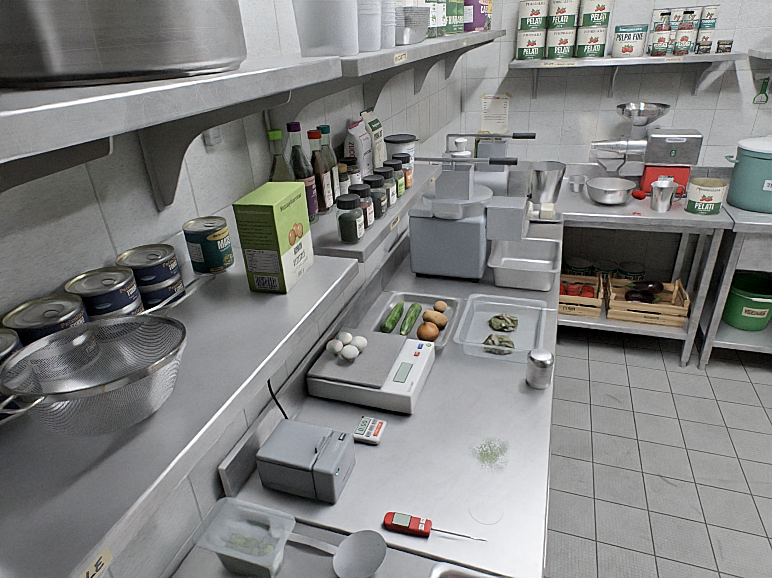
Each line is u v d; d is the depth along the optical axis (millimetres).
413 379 1368
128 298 704
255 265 799
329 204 1265
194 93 473
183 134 796
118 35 458
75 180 718
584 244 3422
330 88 1079
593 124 3077
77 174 720
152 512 477
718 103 2831
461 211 1888
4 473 499
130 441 529
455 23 2133
